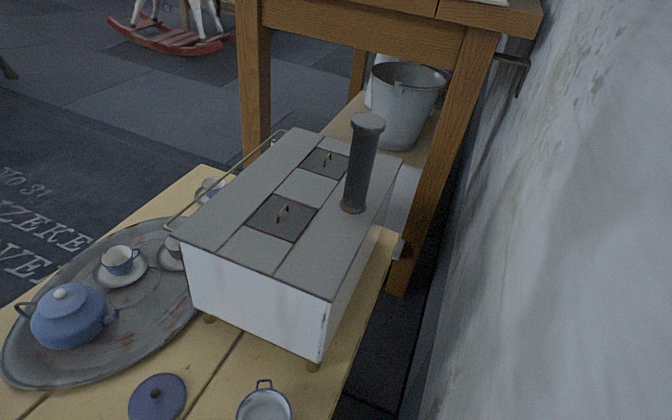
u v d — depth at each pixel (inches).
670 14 9.14
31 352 16.26
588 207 9.41
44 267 42.71
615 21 12.24
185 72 91.27
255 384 16.39
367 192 16.34
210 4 97.21
